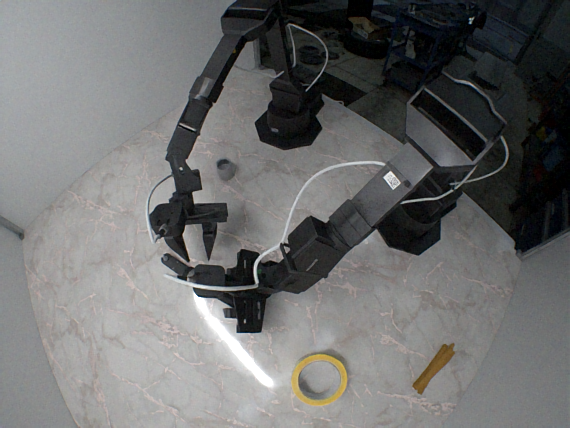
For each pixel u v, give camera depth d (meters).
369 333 0.445
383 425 0.339
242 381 0.403
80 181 0.672
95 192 0.644
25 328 0.370
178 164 0.362
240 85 0.885
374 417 0.351
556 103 1.256
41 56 0.352
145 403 0.363
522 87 2.749
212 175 0.656
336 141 0.712
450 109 0.192
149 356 0.420
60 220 0.594
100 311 0.462
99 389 0.364
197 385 0.395
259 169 0.661
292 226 0.574
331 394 0.351
